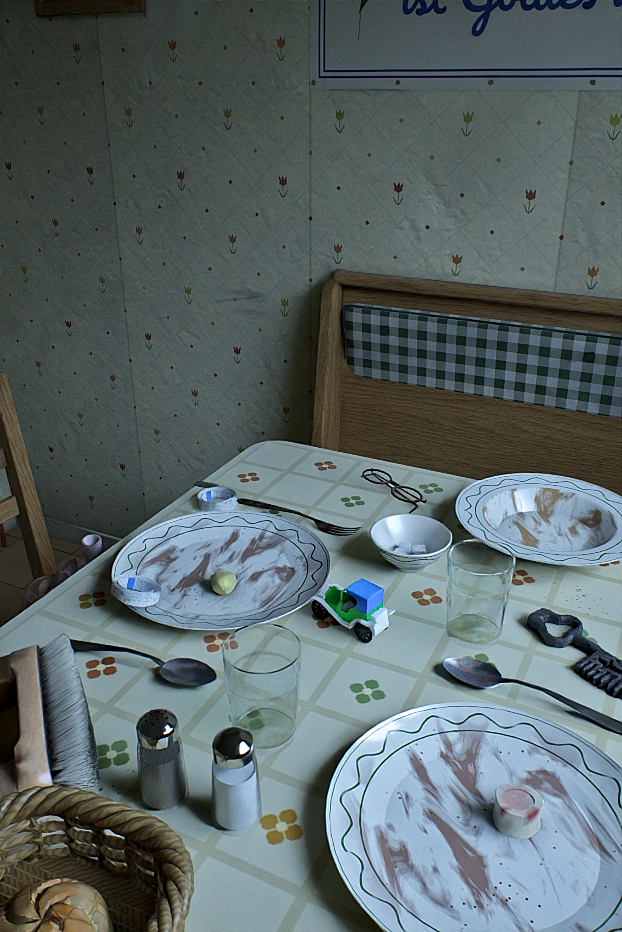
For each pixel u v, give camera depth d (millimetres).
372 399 1810
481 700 781
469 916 571
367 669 822
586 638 849
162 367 2082
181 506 1138
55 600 932
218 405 2047
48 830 600
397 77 1543
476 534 993
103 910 542
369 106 1591
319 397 1773
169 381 2089
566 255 1531
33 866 602
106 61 1815
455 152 1550
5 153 2046
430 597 937
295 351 1883
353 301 1739
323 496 1165
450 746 713
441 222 1614
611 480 1632
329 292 1703
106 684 802
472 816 649
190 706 774
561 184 1487
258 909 584
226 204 1817
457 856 615
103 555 1022
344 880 580
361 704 776
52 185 2017
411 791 672
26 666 751
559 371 1584
